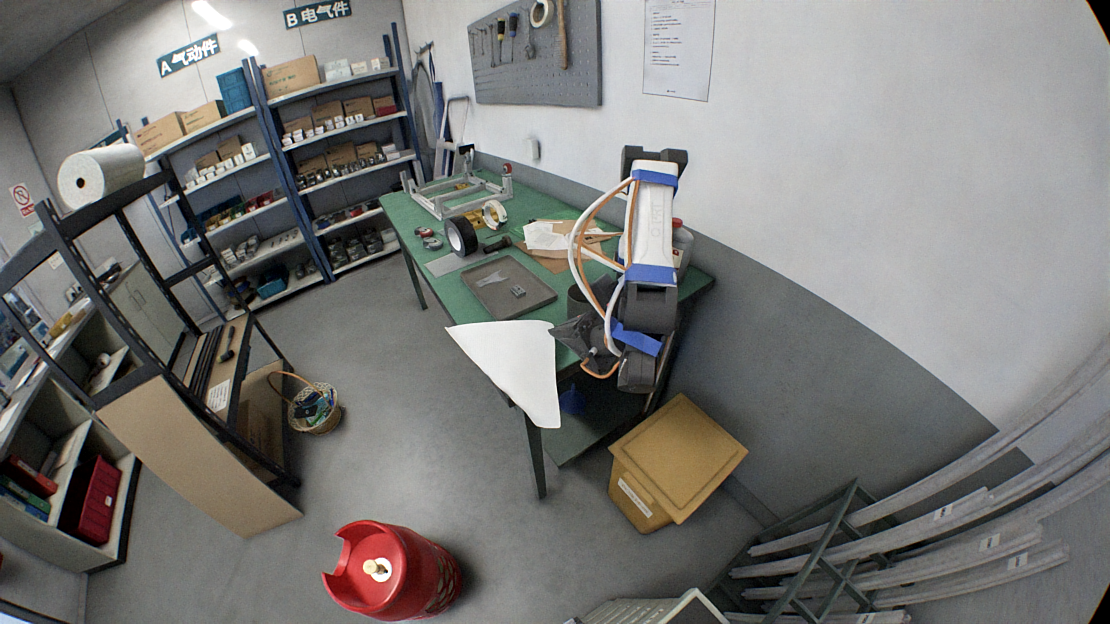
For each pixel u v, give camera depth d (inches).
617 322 16.71
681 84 25.36
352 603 21.02
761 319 29.25
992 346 9.20
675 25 22.01
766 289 27.54
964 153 8.14
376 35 76.20
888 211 14.76
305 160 84.77
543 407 21.75
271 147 67.66
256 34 55.10
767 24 15.56
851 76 12.72
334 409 59.26
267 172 81.97
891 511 14.84
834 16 11.11
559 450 43.69
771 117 19.89
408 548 26.40
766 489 34.87
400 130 100.75
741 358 33.35
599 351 20.45
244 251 82.75
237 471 33.07
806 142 18.38
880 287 17.18
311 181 81.25
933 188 11.06
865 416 20.63
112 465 34.13
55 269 33.98
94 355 44.22
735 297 31.34
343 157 91.70
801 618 16.05
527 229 43.22
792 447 29.63
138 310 58.57
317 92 73.91
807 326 24.60
